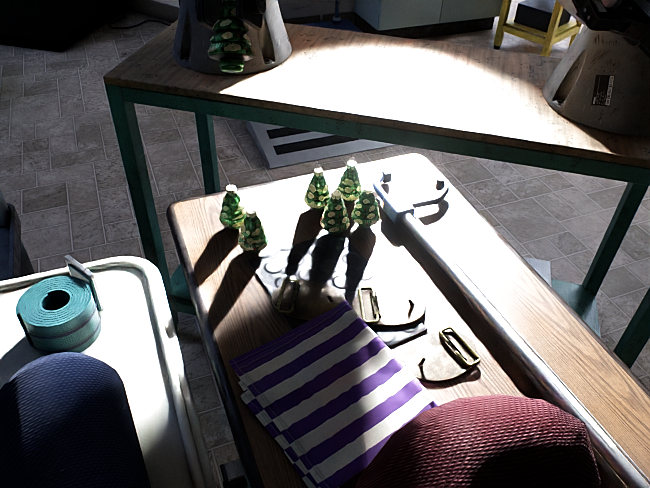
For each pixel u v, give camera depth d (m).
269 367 0.560
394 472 0.388
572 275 1.766
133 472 0.413
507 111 0.998
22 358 0.583
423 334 0.602
